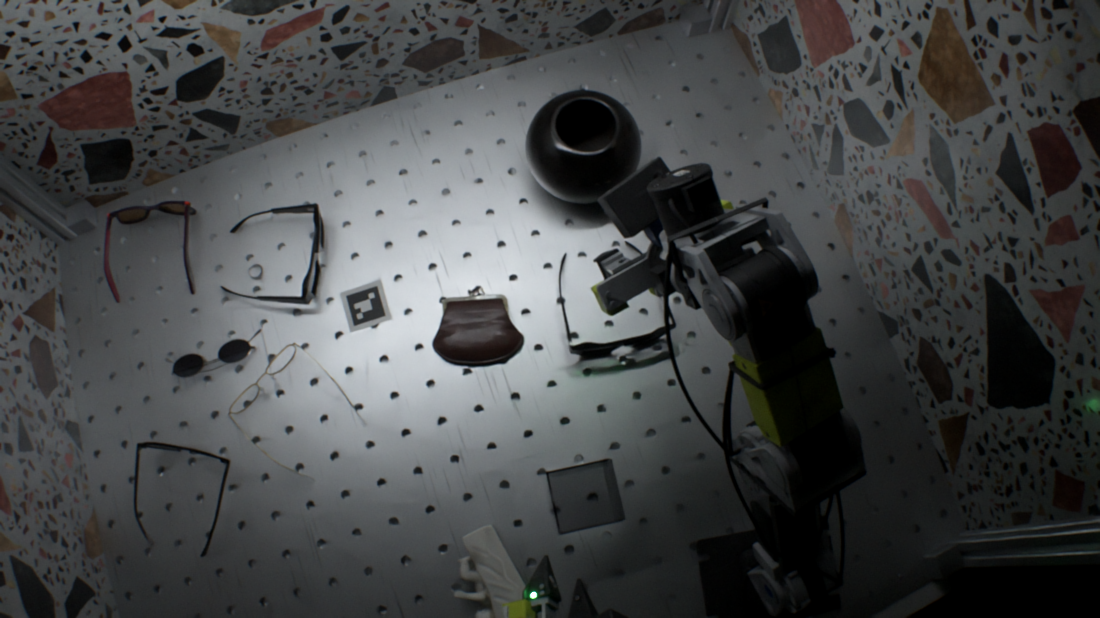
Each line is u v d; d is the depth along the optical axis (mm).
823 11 890
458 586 907
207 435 954
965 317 806
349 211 1060
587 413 968
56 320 978
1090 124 526
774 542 717
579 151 952
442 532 918
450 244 1043
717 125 1108
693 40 1160
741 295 541
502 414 967
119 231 1052
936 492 929
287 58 945
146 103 908
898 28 754
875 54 817
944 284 832
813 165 1065
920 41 725
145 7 758
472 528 920
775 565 738
